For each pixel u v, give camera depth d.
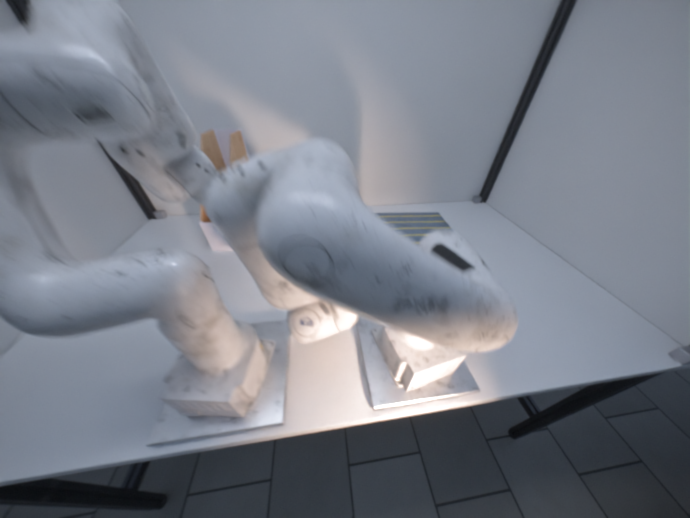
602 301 0.593
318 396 0.405
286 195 0.129
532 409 0.844
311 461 0.883
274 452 0.902
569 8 0.650
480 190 1.034
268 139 0.778
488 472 0.868
